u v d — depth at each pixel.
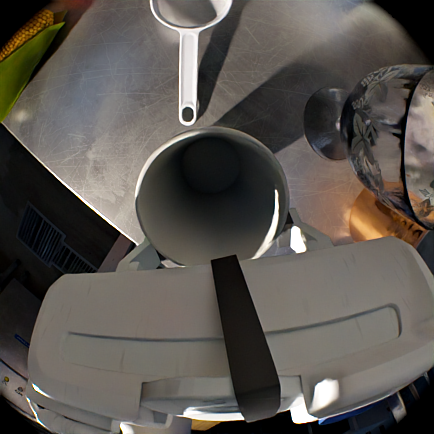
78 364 0.077
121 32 0.164
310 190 0.234
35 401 0.068
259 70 0.186
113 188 0.230
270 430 2.251
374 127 0.092
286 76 0.187
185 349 0.081
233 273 0.099
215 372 0.072
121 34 0.165
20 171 1.041
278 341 0.077
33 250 1.259
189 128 0.208
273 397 0.053
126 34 0.166
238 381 0.054
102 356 0.081
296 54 0.177
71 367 0.074
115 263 0.460
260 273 0.100
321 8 0.151
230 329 0.072
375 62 0.172
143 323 0.090
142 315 0.093
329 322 0.077
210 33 0.170
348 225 0.252
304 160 0.221
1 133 0.934
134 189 0.231
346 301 0.080
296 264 0.100
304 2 0.149
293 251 0.264
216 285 0.094
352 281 0.086
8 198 1.103
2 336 0.839
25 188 1.085
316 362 0.067
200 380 0.056
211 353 0.078
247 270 0.103
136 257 0.135
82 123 0.201
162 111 0.201
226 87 0.193
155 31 0.167
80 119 0.199
